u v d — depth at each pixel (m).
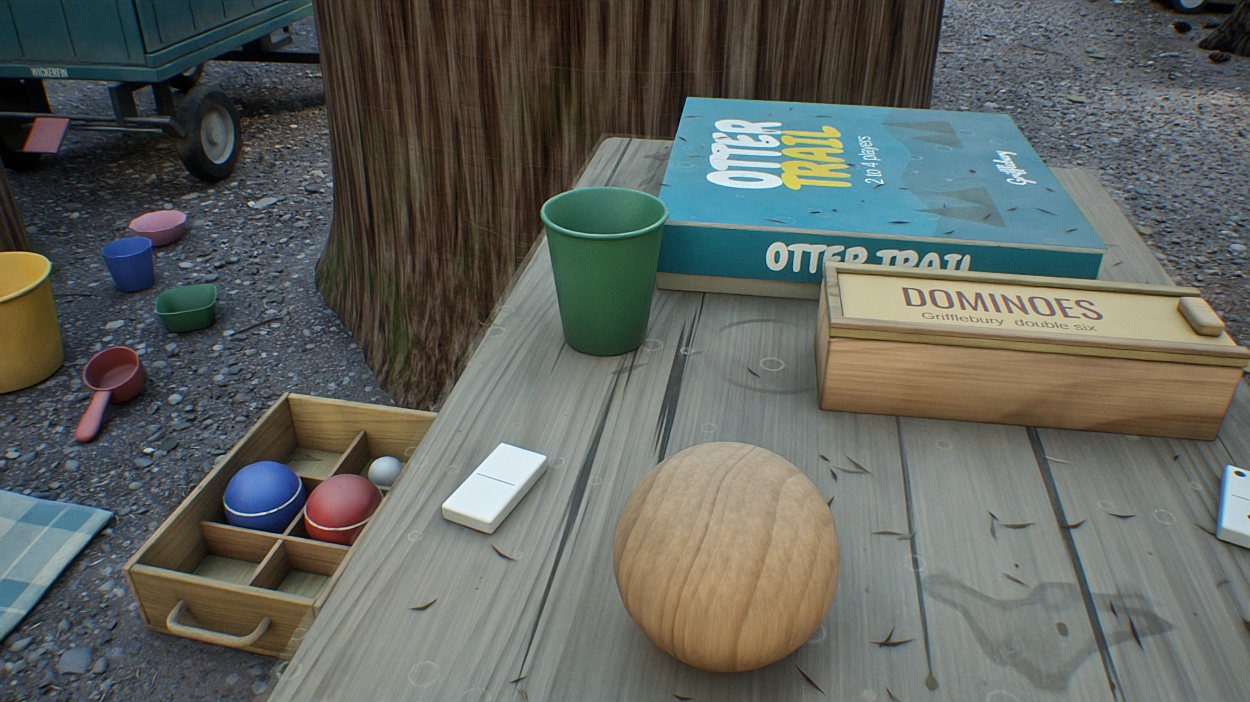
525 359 0.487
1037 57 3.003
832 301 0.440
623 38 0.957
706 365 0.483
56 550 0.981
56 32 1.737
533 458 0.401
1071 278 0.512
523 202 1.064
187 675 0.854
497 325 0.520
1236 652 0.318
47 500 1.052
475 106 1.026
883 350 0.426
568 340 0.496
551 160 1.034
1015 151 0.640
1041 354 0.416
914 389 0.434
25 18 1.733
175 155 2.114
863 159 0.621
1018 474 0.405
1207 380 0.410
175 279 1.564
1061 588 0.346
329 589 0.833
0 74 1.800
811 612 0.281
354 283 1.356
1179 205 1.883
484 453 0.417
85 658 0.865
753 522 0.275
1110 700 0.301
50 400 1.250
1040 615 0.334
